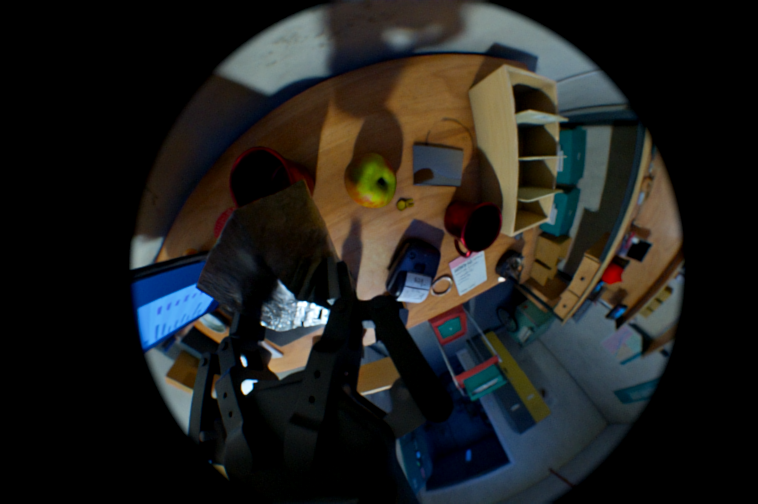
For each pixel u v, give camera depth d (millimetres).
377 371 518
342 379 54
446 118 169
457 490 878
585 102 235
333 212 210
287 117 116
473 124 179
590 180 710
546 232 1151
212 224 143
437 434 4061
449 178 221
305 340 357
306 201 77
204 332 235
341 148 163
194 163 78
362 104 136
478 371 905
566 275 1338
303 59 64
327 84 107
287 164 103
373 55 97
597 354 995
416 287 267
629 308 598
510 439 1240
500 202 219
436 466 2549
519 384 1583
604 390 808
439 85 136
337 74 111
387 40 76
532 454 920
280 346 326
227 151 104
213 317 204
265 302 58
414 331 1818
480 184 244
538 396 1324
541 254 1221
